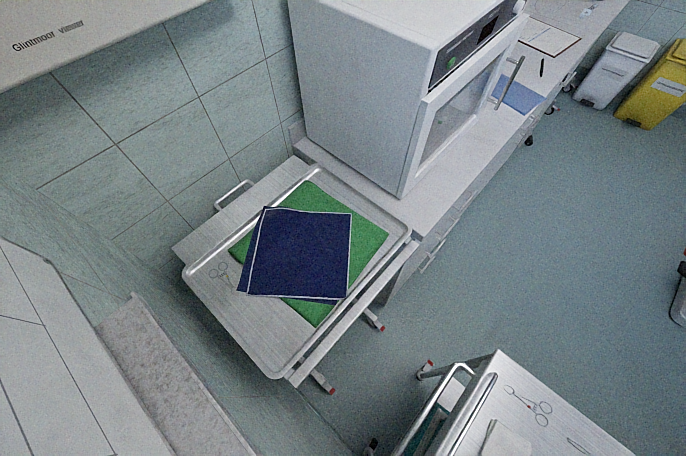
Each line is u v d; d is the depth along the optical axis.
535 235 1.819
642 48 2.056
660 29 2.095
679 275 1.674
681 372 1.427
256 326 0.646
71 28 0.396
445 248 1.784
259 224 0.749
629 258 1.732
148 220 0.754
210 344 0.694
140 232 0.757
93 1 0.396
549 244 1.786
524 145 2.205
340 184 0.841
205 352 0.605
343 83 0.701
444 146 0.889
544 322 1.556
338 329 0.644
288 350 0.620
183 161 0.730
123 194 0.664
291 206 0.784
